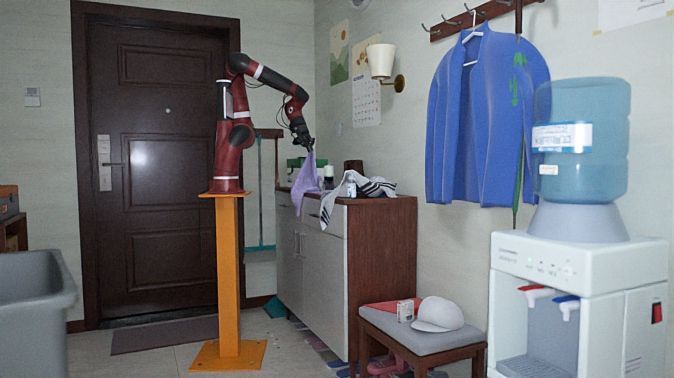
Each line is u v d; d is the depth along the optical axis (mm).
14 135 2622
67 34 2704
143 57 3041
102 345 2623
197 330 2848
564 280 1031
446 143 1789
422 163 2159
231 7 3107
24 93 2606
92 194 2846
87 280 2822
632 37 1222
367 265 2081
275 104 3283
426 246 2153
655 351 1102
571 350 1174
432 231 2105
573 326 1167
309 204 2413
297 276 2641
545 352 1252
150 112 3085
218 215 2381
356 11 2732
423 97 2132
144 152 3081
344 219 2021
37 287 1130
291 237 2718
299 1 3311
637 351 1069
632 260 1037
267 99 3255
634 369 1068
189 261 3252
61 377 784
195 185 3238
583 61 1362
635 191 1232
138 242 3099
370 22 2577
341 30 2934
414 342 1629
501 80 1535
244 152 3208
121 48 2983
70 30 2709
